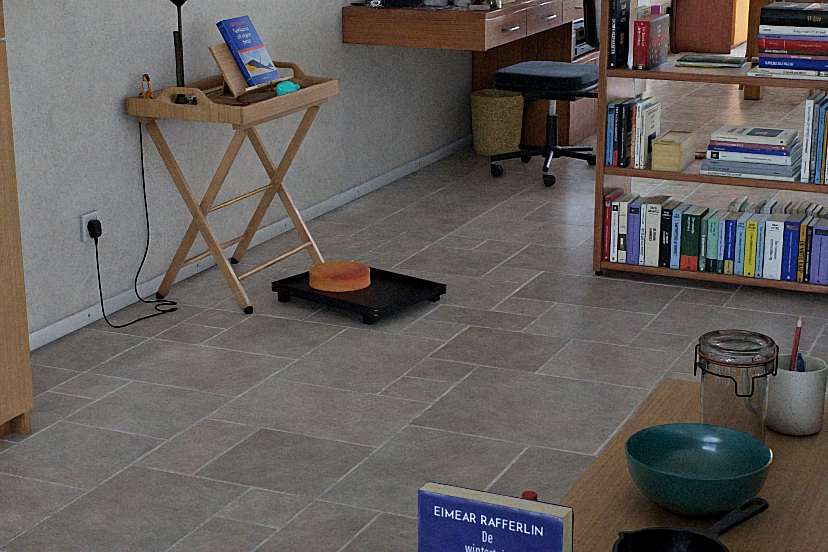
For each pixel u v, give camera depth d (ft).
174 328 15.190
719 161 16.052
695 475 6.406
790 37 15.431
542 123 23.741
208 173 17.166
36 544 10.543
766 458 6.174
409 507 11.096
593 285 16.592
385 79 21.148
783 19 15.415
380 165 21.309
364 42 19.688
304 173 19.268
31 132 14.229
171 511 11.048
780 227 15.978
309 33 18.980
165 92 15.203
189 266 16.942
